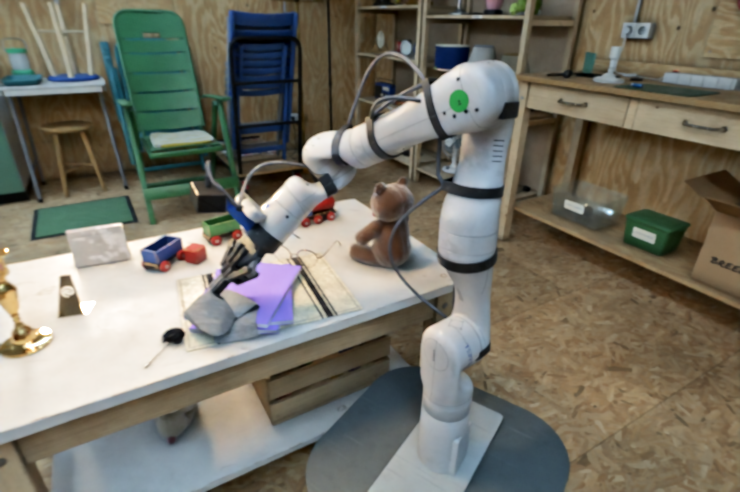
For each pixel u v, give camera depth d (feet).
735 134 4.927
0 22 9.420
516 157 7.632
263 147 10.399
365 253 3.619
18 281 3.370
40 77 9.207
